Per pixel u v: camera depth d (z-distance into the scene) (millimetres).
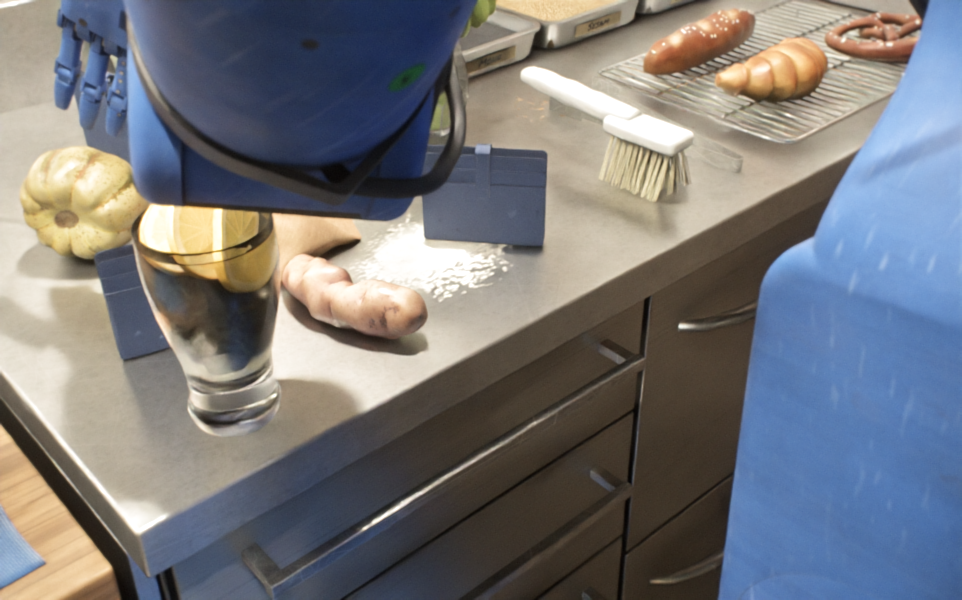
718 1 1428
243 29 216
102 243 834
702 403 1075
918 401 292
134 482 637
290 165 293
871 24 1227
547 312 789
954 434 286
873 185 297
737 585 387
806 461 335
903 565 317
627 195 951
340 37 216
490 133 1073
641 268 849
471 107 1132
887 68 1161
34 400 707
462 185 848
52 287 828
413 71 244
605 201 941
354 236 877
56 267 854
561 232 894
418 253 865
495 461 860
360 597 810
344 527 760
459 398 755
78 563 583
